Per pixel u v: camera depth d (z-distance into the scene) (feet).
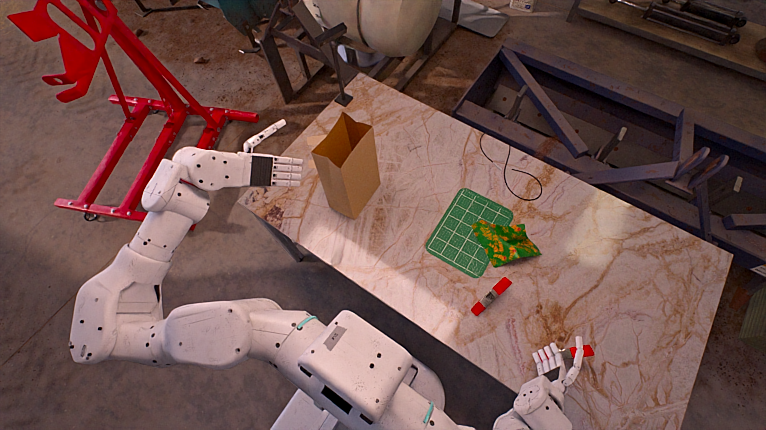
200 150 2.319
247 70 8.554
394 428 1.643
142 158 7.558
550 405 2.452
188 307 1.904
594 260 3.886
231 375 5.693
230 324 1.829
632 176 4.295
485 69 5.753
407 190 4.334
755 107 7.581
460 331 3.620
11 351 5.966
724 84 7.875
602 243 3.965
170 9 9.624
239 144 7.628
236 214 6.916
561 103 6.550
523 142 5.265
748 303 5.892
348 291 6.203
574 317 3.640
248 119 7.445
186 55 8.845
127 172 7.420
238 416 5.444
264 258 6.513
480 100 6.640
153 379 5.707
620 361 3.453
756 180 5.651
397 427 1.643
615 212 4.118
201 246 6.656
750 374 5.450
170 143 7.320
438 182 4.366
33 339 6.037
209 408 5.503
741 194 5.826
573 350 3.268
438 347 5.766
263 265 6.457
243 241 6.670
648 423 3.229
